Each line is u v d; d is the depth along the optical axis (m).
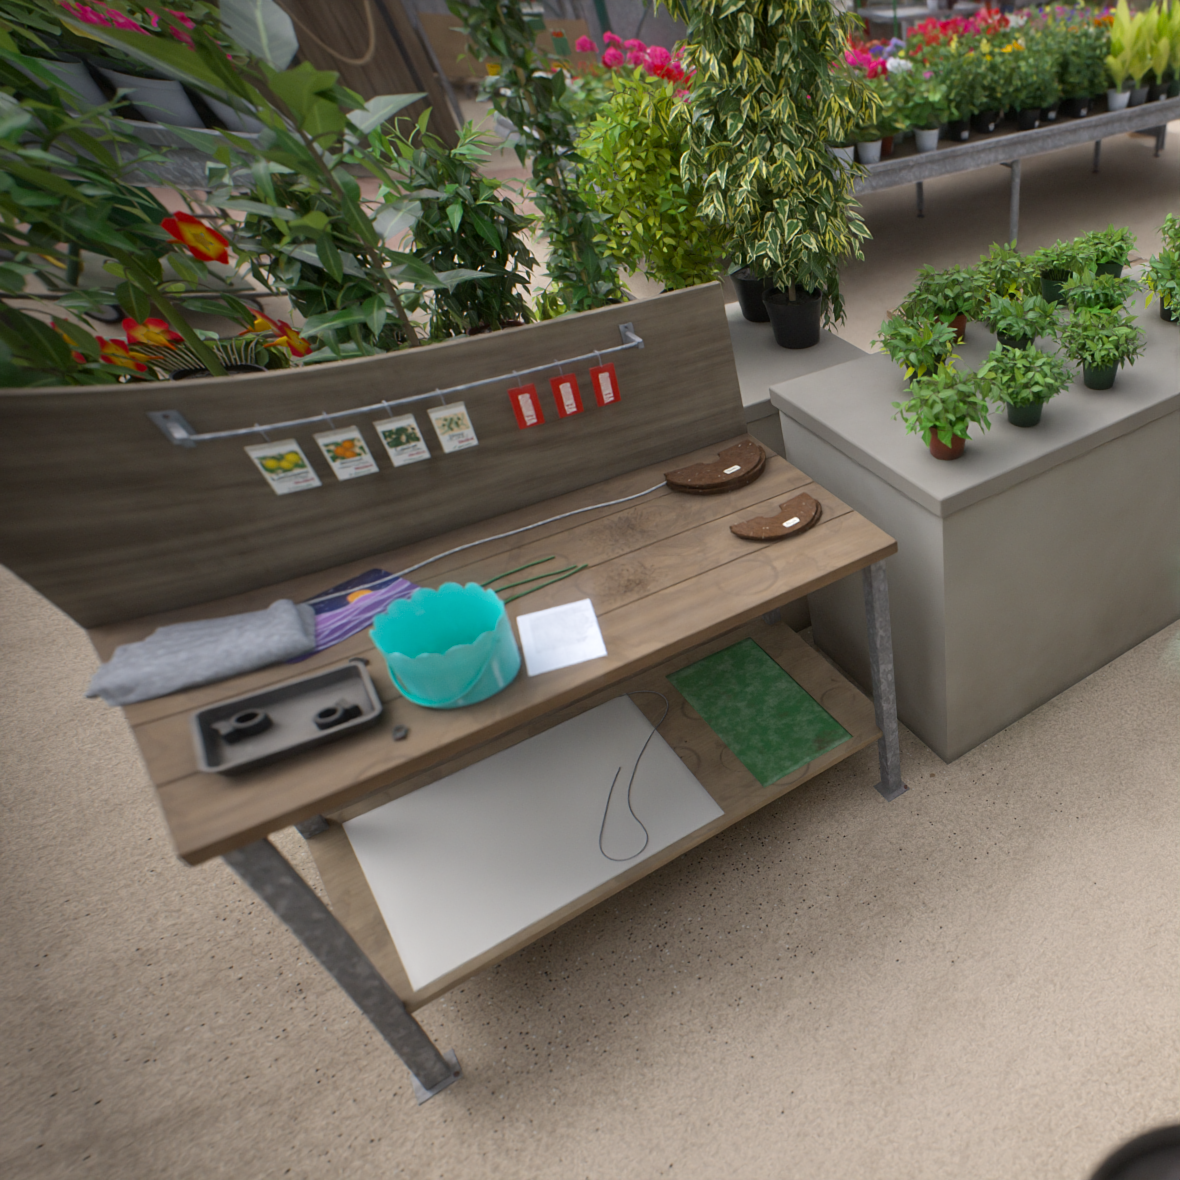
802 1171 1.742
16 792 2.482
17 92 3.001
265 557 1.759
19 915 2.232
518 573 1.822
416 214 1.937
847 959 2.062
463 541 1.904
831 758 2.197
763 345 2.671
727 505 2.017
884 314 4.959
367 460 1.728
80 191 1.838
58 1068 1.986
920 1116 1.812
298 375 1.654
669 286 2.525
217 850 1.356
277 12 1.784
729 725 2.279
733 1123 1.806
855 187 4.724
